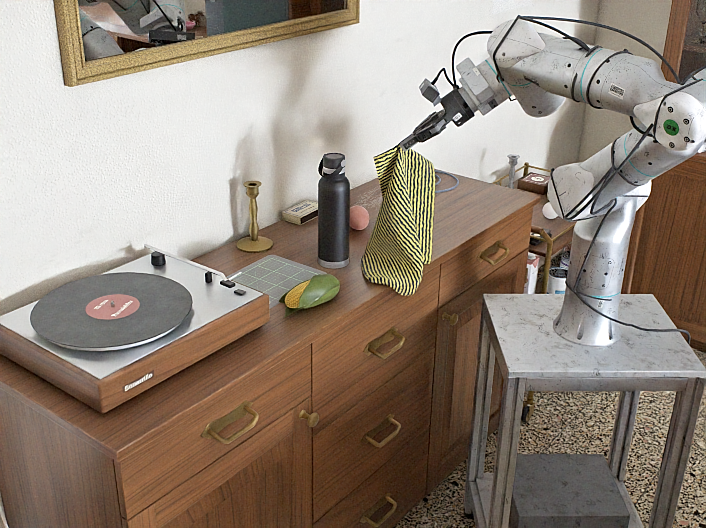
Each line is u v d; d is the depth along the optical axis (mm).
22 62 1585
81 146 1739
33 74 1609
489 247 2335
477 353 2297
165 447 1521
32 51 1594
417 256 1979
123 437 1445
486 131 3085
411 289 1967
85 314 1624
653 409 3009
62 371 1515
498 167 3241
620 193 1762
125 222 1885
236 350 1698
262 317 1753
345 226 1998
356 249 2131
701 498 2600
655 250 3278
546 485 2259
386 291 1946
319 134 2334
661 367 1918
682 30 3071
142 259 1881
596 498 2217
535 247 2715
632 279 3386
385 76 2501
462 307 2309
